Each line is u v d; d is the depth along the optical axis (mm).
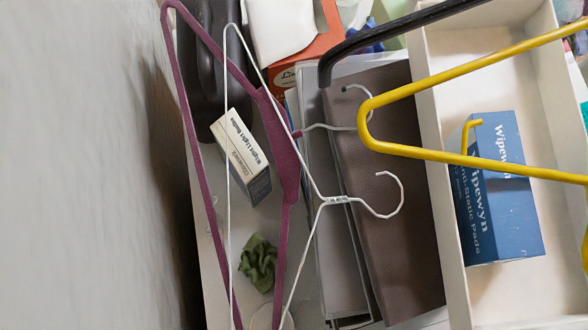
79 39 403
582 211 411
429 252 413
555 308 403
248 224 591
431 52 470
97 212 375
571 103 418
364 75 472
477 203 369
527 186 358
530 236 346
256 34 540
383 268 406
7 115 264
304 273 575
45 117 311
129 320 406
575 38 1825
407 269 407
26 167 275
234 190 605
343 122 451
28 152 280
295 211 600
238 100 521
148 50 693
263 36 534
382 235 416
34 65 309
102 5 491
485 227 358
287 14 560
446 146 432
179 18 545
